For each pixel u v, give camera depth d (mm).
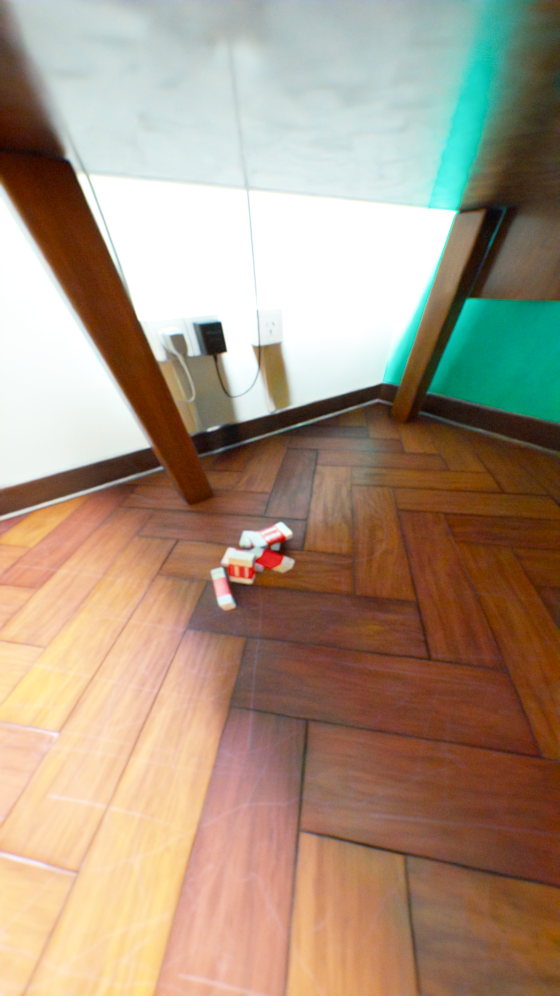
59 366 415
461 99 152
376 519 481
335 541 445
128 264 380
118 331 284
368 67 125
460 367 682
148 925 185
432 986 167
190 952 178
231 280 460
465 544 431
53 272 234
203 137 181
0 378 389
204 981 170
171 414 377
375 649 316
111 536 471
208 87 134
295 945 178
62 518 511
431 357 620
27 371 399
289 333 584
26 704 286
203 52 113
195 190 367
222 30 103
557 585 371
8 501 498
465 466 600
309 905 189
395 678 293
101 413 491
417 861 202
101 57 113
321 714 271
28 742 262
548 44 117
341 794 229
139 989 169
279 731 262
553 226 420
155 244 381
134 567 418
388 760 244
